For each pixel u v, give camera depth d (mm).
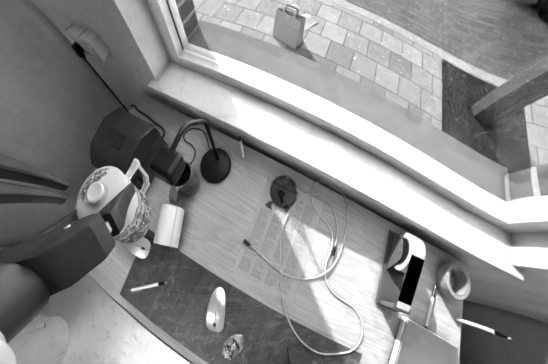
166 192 667
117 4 439
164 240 546
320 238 637
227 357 522
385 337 549
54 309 553
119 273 583
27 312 116
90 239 146
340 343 546
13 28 615
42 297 124
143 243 595
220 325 538
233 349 528
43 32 668
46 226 889
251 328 554
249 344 541
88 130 973
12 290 111
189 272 595
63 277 132
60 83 765
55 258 127
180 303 567
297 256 619
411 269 508
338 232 643
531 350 763
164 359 533
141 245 591
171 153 416
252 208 660
